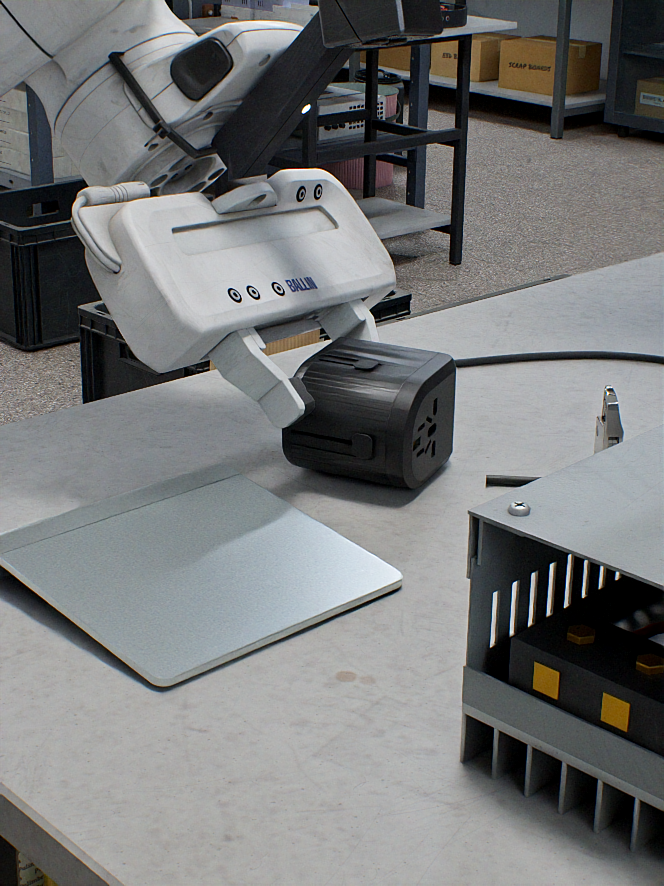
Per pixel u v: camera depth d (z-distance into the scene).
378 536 0.724
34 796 0.532
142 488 0.724
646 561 0.487
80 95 0.773
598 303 1.069
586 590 0.584
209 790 0.537
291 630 0.634
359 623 0.647
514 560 0.543
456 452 0.820
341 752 0.559
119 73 0.767
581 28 7.432
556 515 0.517
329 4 0.722
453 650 0.628
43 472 0.788
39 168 4.403
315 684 0.602
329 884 0.491
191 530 0.694
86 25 0.731
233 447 0.822
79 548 0.672
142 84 0.761
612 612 0.601
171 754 0.557
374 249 0.859
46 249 3.987
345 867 0.499
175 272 0.714
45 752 0.557
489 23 4.568
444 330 1.010
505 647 0.554
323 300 0.795
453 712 0.585
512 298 1.077
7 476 0.783
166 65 0.757
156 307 0.706
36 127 4.363
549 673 0.516
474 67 7.200
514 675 0.529
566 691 0.514
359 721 0.578
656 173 6.122
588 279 1.123
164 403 0.880
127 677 0.605
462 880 0.494
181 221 0.742
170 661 0.604
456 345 0.982
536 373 0.935
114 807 0.527
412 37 0.733
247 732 0.570
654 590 0.620
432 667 0.615
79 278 4.077
